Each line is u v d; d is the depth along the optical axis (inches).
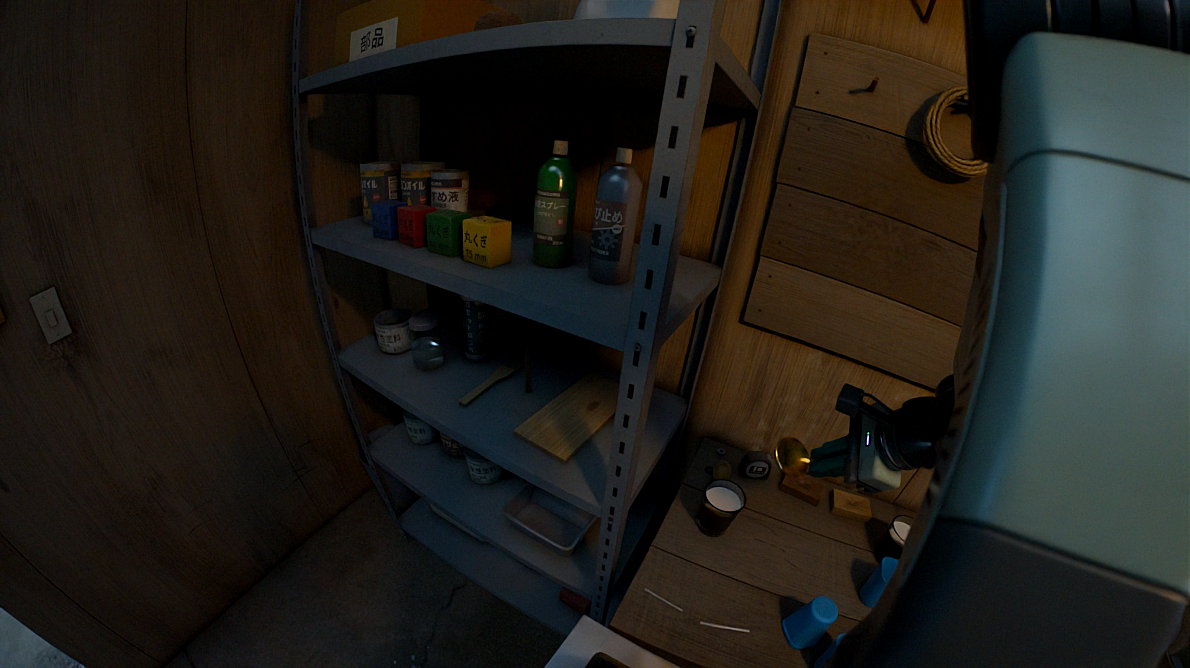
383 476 45.50
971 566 2.47
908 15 16.82
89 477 15.03
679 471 42.92
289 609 36.18
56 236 9.55
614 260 21.92
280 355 37.29
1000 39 2.61
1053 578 1.98
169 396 24.02
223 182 24.10
